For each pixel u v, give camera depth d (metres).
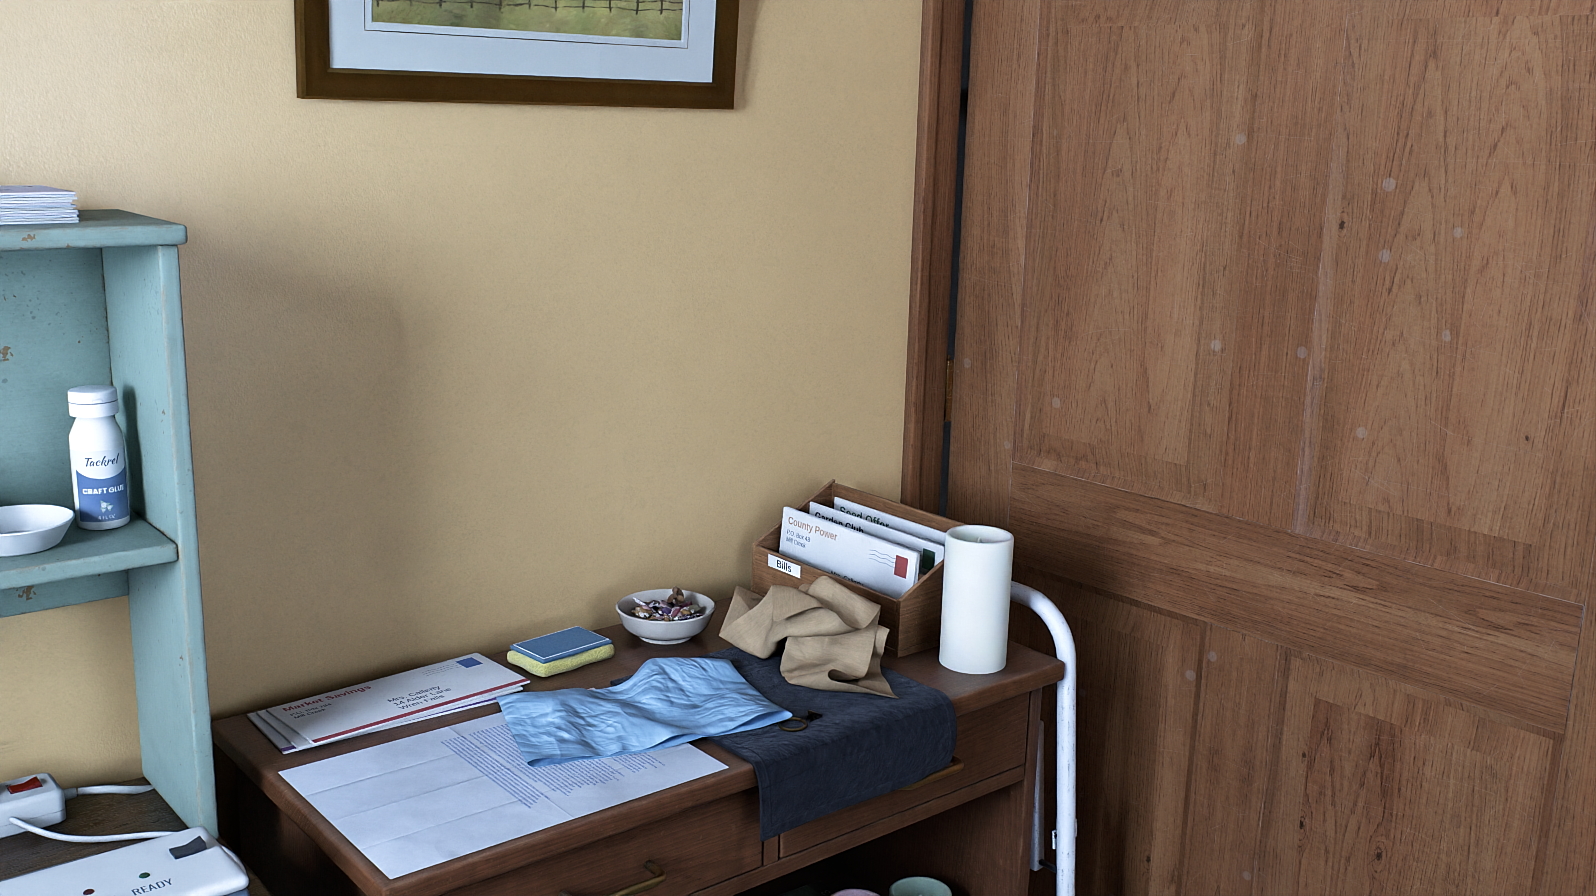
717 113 1.729
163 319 1.179
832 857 1.985
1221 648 1.790
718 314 1.787
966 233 2.007
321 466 1.497
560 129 1.600
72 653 1.374
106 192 1.317
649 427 1.753
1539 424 1.475
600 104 1.609
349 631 1.552
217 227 1.385
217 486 1.432
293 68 1.402
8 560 1.166
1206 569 1.791
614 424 1.720
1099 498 1.898
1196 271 1.747
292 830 1.337
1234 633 1.773
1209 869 1.846
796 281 1.857
